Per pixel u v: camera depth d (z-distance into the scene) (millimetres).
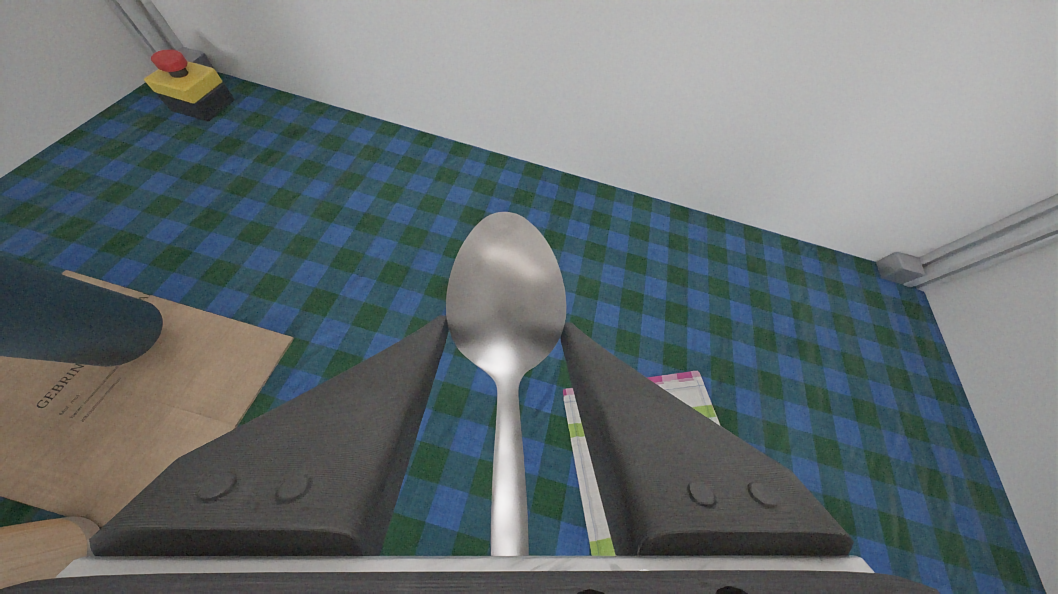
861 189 491
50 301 256
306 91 597
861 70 375
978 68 350
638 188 593
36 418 332
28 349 257
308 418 66
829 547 54
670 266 532
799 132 447
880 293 562
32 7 440
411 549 324
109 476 318
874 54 361
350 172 539
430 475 355
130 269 418
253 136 549
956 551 386
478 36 447
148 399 351
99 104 527
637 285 506
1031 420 423
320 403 70
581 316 469
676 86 437
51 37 463
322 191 514
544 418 398
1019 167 416
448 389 399
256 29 520
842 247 589
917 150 429
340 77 554
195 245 445
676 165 535
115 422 338
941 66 356
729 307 509
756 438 419
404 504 340
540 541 340
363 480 55
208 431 345
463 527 338
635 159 545
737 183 535
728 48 389
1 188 448
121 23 526
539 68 462
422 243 492
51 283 260
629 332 466
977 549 390
